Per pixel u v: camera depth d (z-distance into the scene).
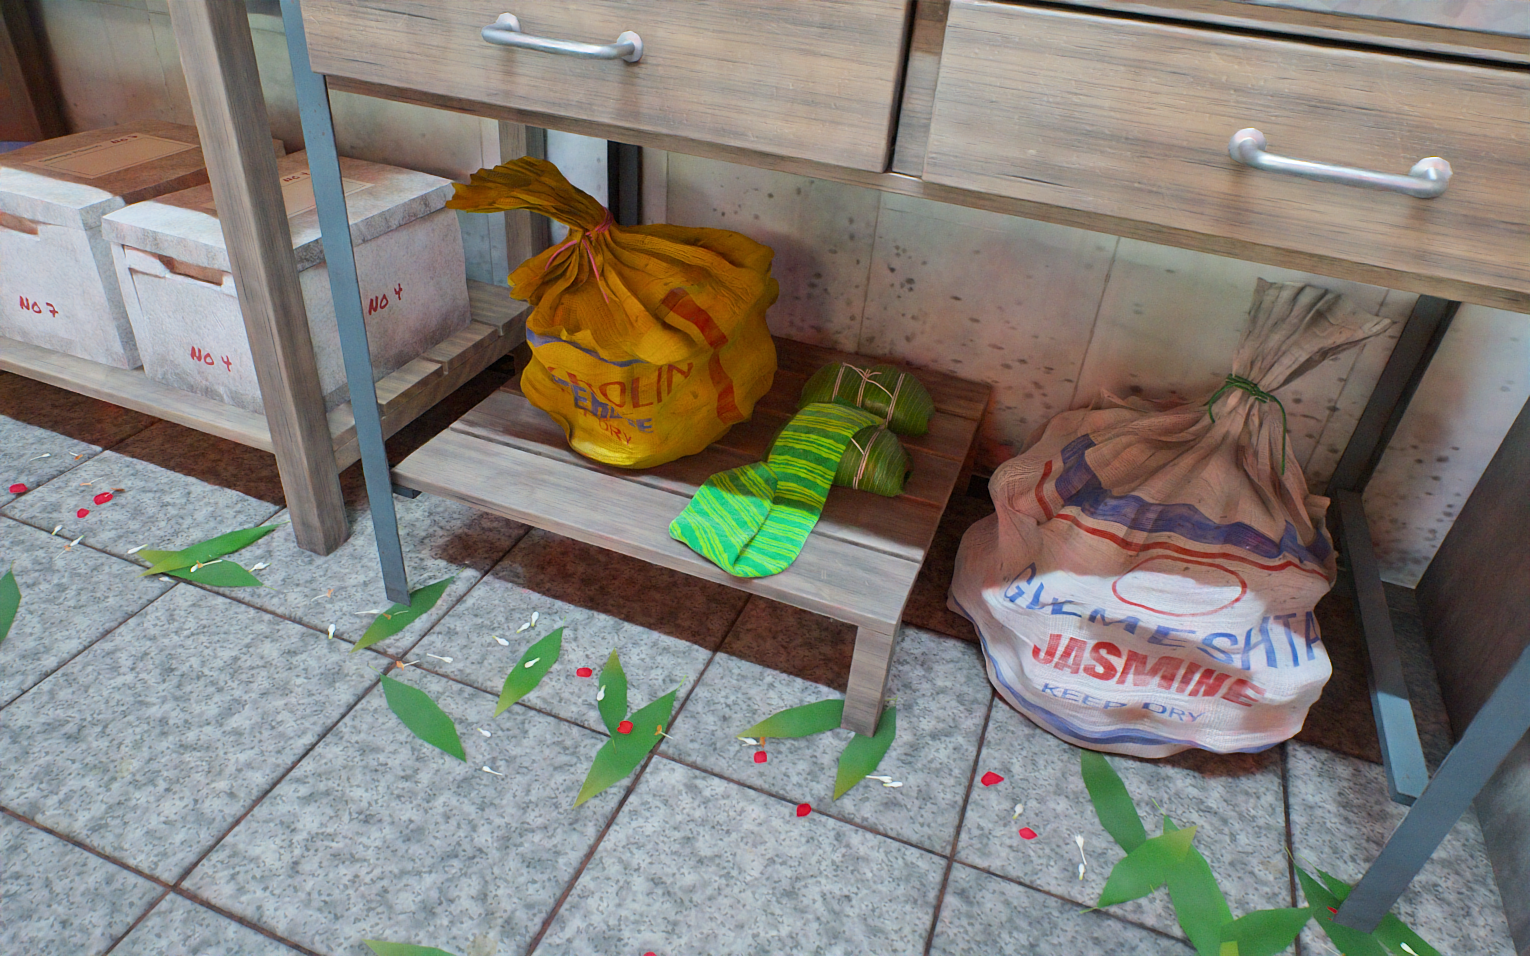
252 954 0.774
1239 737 0.939
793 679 1.068
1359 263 0.580
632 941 0.807
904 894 0.861
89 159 1.245
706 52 0.655
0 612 1.057
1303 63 0.539
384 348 1.245
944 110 0.620
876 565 0.983
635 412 1.012
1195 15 0.546
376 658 1.048
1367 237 0.571
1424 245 0.563
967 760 0.992
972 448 1.345
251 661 1.030
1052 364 1.302
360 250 1.158
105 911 0.794
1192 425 1.033
